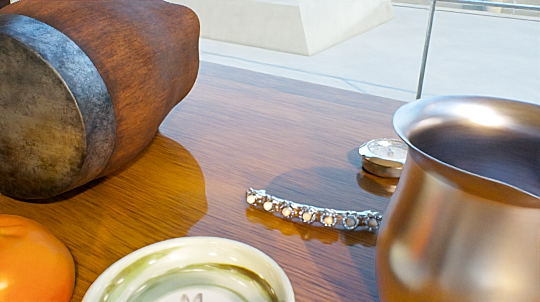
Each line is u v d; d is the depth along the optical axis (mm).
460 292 180
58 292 215
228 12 3901
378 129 461
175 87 376
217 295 242
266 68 3301
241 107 506
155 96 332
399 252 199
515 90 2986
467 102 232
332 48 3857
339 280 266
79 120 275
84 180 308
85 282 260
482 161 240
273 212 323
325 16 3885
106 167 319
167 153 404
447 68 3403
